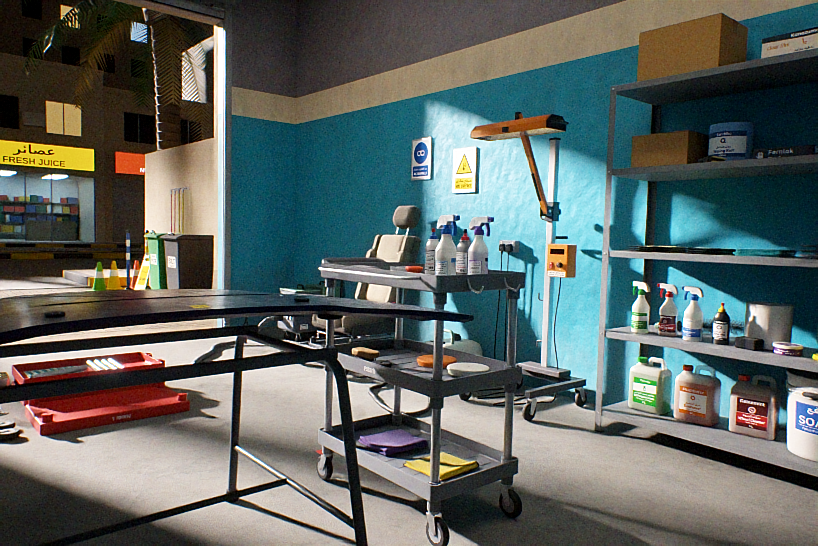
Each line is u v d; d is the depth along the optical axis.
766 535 2.195
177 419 3.312
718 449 3.073
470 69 4.578
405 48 5.142
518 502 2.229
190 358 4.845
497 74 4.378
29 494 2.367
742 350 2.785
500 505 2.288
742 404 2.917
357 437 2.583
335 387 4.064
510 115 4.295
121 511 2.241
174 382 4.092
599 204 3.774
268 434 3.106
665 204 3.456
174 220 9.172
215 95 6.138
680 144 3.062
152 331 6.033
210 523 2.164
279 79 6.386
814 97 2.901
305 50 6.357
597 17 3.760
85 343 1.804
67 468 2.622
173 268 7.327
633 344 3.623
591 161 3.811
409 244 4.713
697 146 3.099
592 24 3.787
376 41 5.441
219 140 6.092
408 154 5.143
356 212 5.732
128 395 3.547
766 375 3.082
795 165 2.611
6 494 2.364
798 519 2.331
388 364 2.342
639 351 3.545
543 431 3.269
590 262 3.831
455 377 2.236
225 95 5.977
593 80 3.789
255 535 2.087
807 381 2.603
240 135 6.155
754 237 3.109
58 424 3.055
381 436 2.533
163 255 7.741
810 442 2.613
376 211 5.497
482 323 4.541
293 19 6.444
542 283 4.116
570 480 2.626
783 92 2.998
